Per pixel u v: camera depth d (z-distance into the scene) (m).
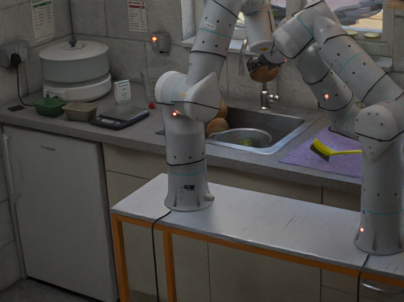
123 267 2.672
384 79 2.202
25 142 3.629
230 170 3.082
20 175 3.730
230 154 3.050
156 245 3.438
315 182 2.848
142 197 2.658
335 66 2.263
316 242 2.324
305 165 2.912
